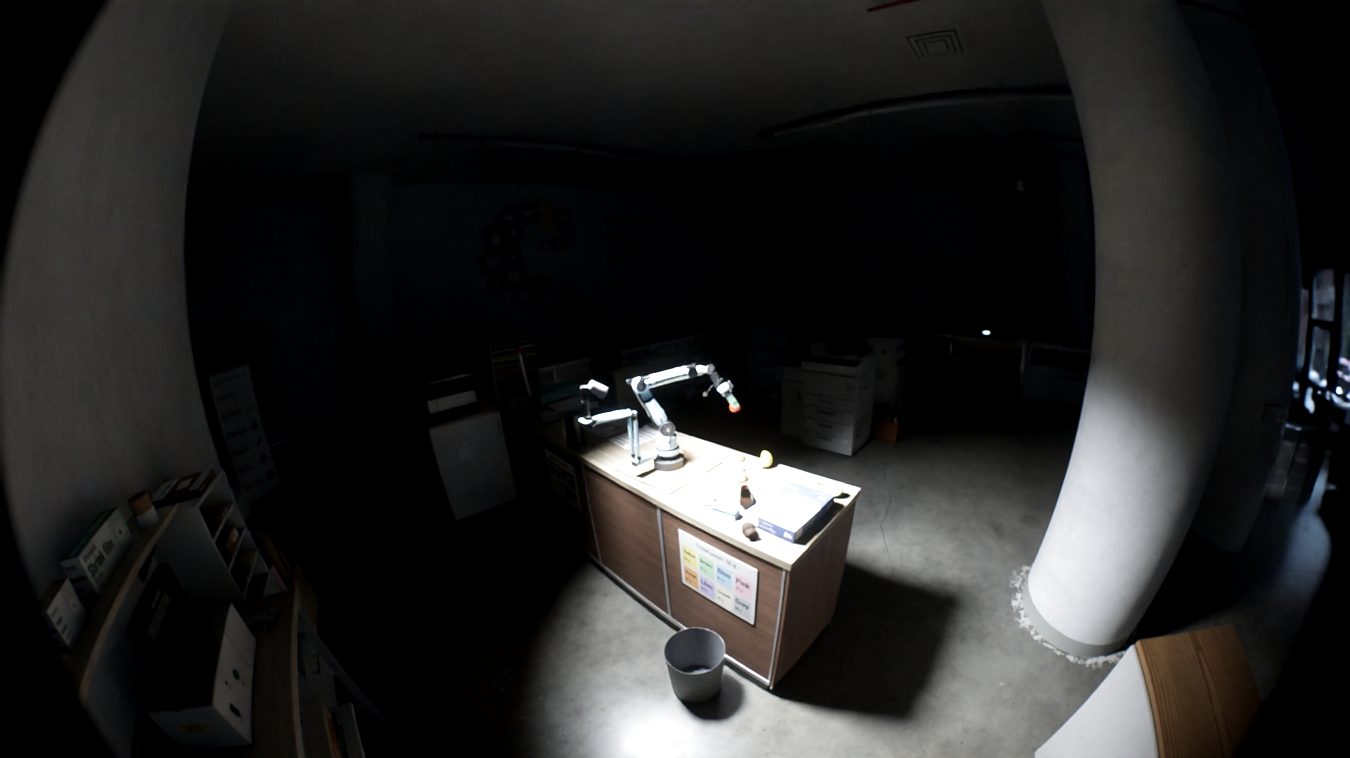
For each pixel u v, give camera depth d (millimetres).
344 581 1965
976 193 7758
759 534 1361
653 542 1789
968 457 3302
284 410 4527
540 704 1361
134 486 403
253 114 1703
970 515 2422
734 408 1890
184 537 544
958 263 7097
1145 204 669
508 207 7079
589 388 1523
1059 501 1389
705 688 1353
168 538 480
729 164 7191
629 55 3027
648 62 3199
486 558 2481
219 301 3408
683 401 5564
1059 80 2004
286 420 4560
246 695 347
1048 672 951
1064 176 3932
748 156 6658
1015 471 2839
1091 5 447
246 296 3803
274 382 4355
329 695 965
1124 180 744
